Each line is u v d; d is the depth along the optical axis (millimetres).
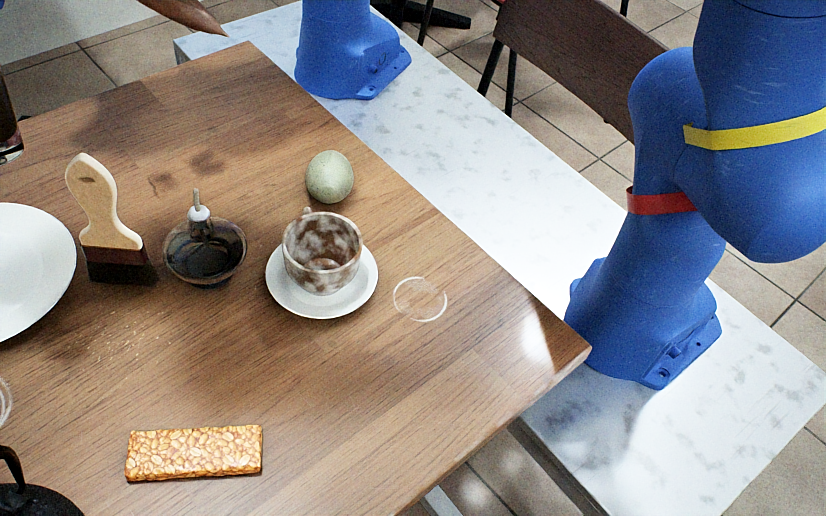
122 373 688
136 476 612
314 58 1157
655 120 691
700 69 584
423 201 885
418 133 1160
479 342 755
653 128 696
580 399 864
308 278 716
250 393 688
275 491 629
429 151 1133
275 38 1293
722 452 837
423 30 2134
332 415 682
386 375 717
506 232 1034
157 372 693
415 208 876
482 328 768
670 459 824
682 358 908
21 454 626
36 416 651
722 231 641
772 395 897
